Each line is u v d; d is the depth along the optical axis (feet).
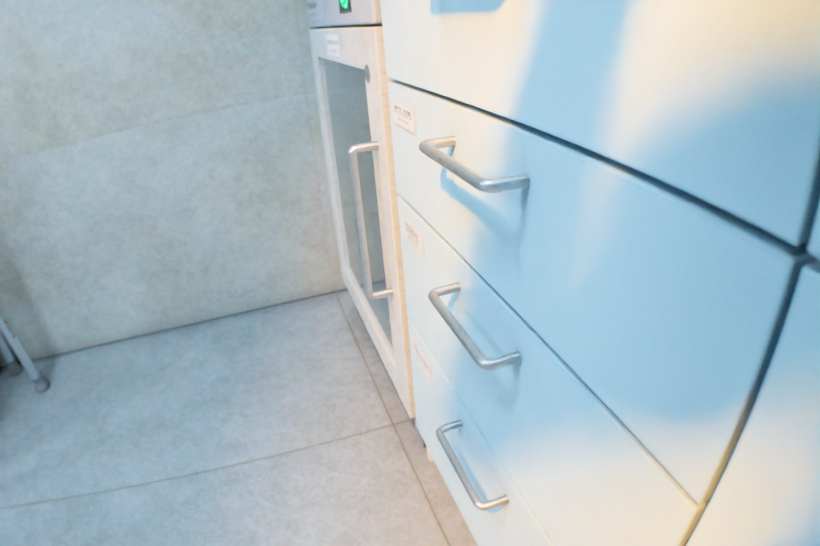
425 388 2.547
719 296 0.668
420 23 1.536
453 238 1.709
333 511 2.849
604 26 0.764
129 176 3.987
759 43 0.496
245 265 4.698
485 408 1.757
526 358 1.360
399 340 2.800
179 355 4.340
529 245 1.215
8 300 4.029
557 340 1.177
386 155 2.236
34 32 3.188
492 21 1.112
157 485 3.039
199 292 4.664
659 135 0.717
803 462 0.542
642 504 0.935
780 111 0.498
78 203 3.922
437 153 1.354
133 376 4.096
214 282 4.670
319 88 3.615
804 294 0.520
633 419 0.932
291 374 4.026
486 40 1.165
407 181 2.073
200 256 4.515
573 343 1.108
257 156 4.289
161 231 4.291
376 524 2.752
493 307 1.509
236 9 3.680
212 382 3.986
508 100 1.144
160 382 4.012
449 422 2.250
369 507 2.863
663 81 0.676
